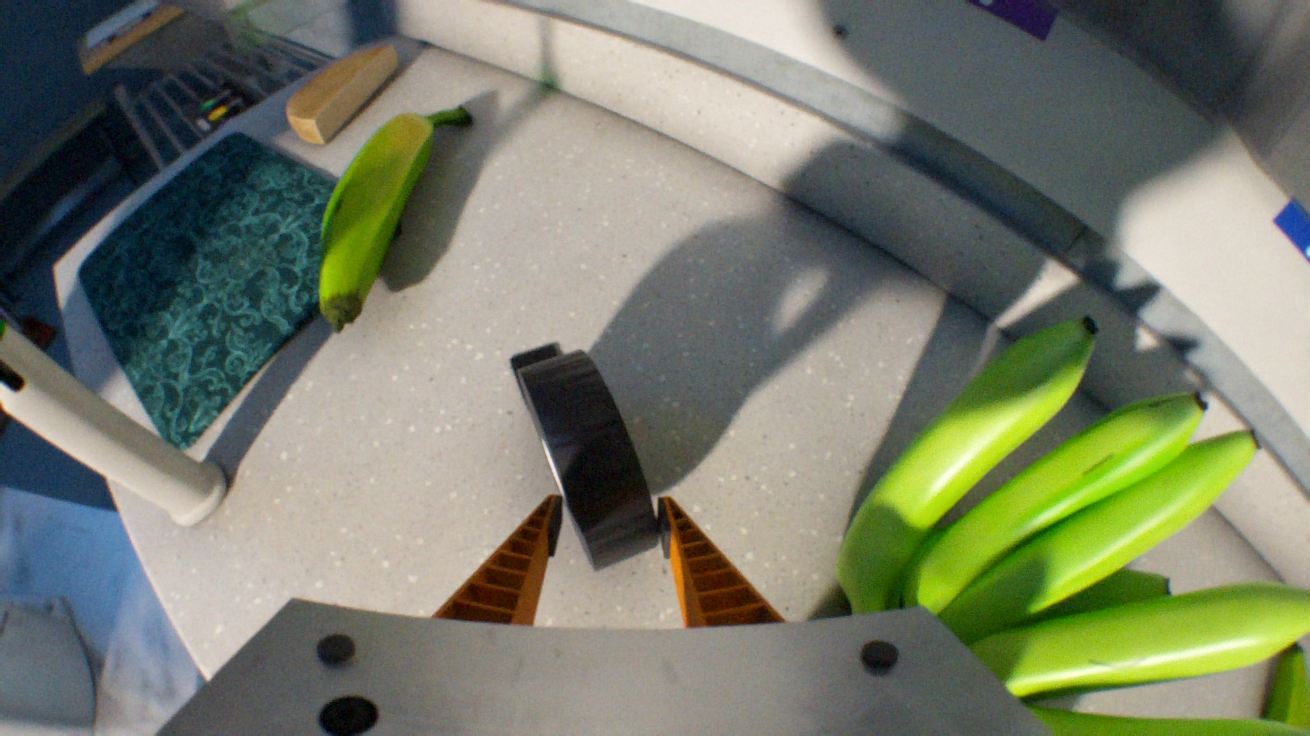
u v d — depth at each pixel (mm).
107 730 222
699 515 239
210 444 238
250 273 298
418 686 61
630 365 279
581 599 216
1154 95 152
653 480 247
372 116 401
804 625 81
